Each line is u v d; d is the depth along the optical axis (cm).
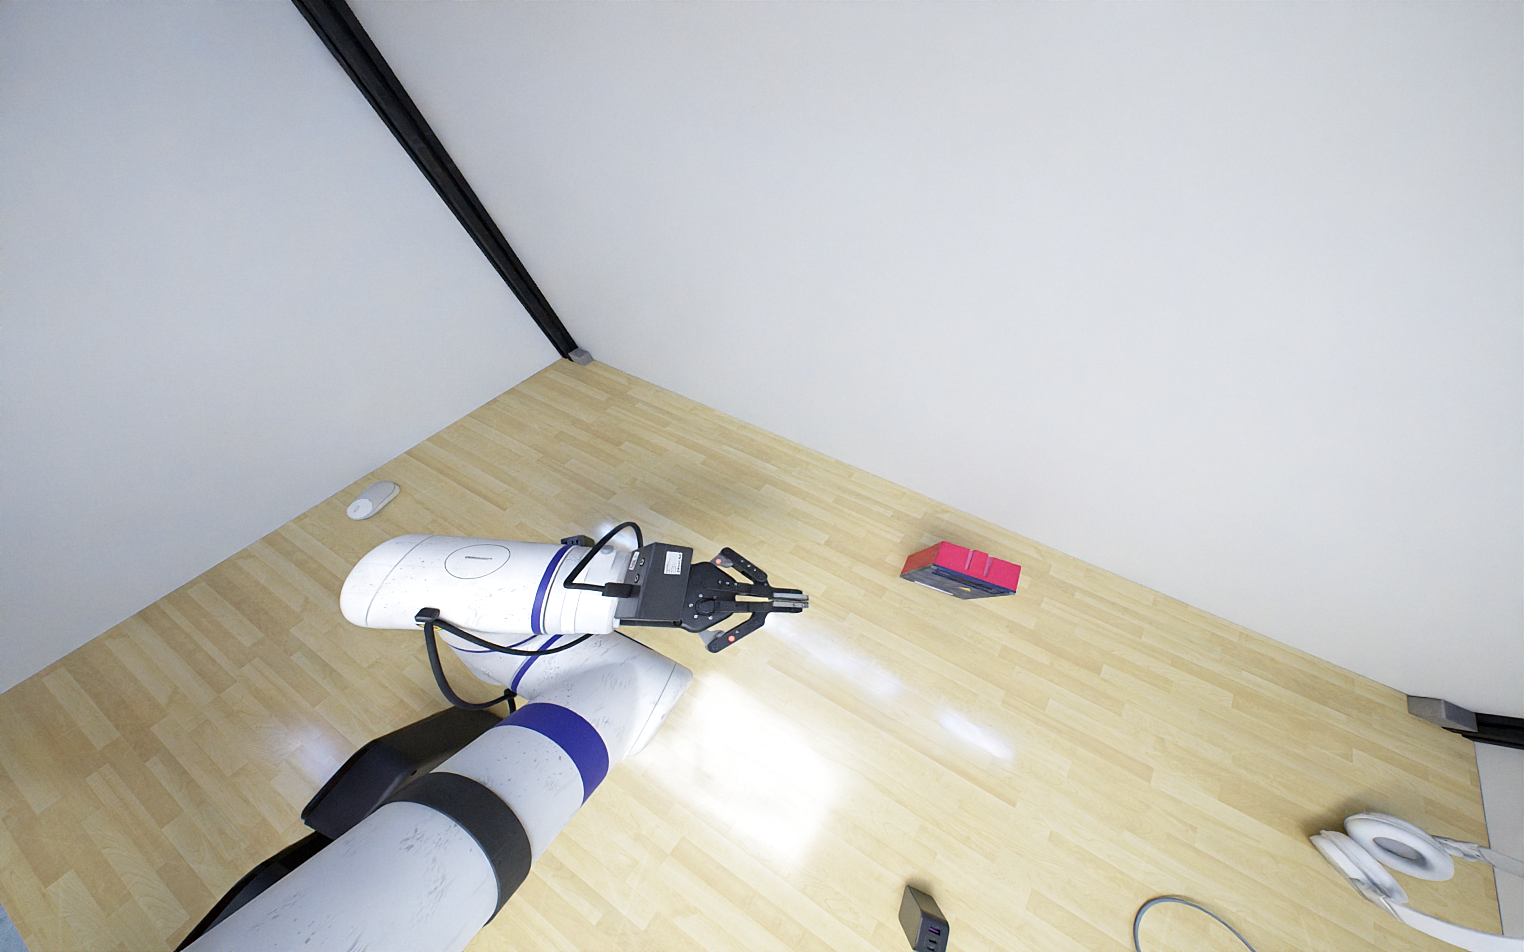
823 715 58.9
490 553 31.6
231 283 52.3
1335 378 30.7
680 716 58.7
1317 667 63.0
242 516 69.5
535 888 48.6
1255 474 41.0
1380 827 48.9
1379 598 47.4
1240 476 42.1
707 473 82.7
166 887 48.4
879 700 60.0
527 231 66.1
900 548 73.8
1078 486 55.7
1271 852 50.9
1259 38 20.0
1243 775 55.3
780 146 35.4
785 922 47.2
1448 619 45.2
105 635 64.3
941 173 31.4
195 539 66.3
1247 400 35.2
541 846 23.3
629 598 26.6
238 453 63.7
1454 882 49.5
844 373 58.7
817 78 29.9
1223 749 56.9
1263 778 55.1
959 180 31.2
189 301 50.6
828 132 32.7
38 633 58.6
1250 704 60.1
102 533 57.4
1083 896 48.6
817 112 31.8
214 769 54.8
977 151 29.2
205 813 52.2
